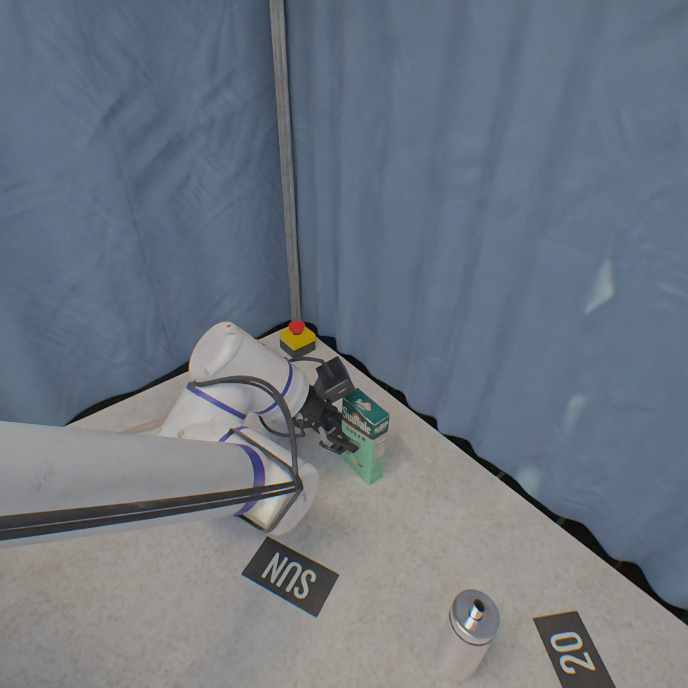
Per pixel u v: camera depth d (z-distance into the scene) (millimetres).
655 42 486
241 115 940
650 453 683
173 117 874
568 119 581
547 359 748
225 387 659
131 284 966
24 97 716
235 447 549
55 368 948
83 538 809
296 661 670
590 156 576
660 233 550
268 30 900
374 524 840
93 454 355
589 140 569
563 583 764
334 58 852
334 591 747
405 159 804
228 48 864
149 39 786
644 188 547
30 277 842
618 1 493
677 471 649
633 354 631
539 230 666
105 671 656
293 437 585
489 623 571
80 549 794
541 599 744
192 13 806
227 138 948
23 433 318
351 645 688
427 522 845
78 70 735
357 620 714
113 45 753
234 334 662
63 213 827
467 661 603
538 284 701
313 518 847
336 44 830
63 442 339
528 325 745
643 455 695
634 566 952
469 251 783
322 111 926
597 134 560
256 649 681
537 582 765
